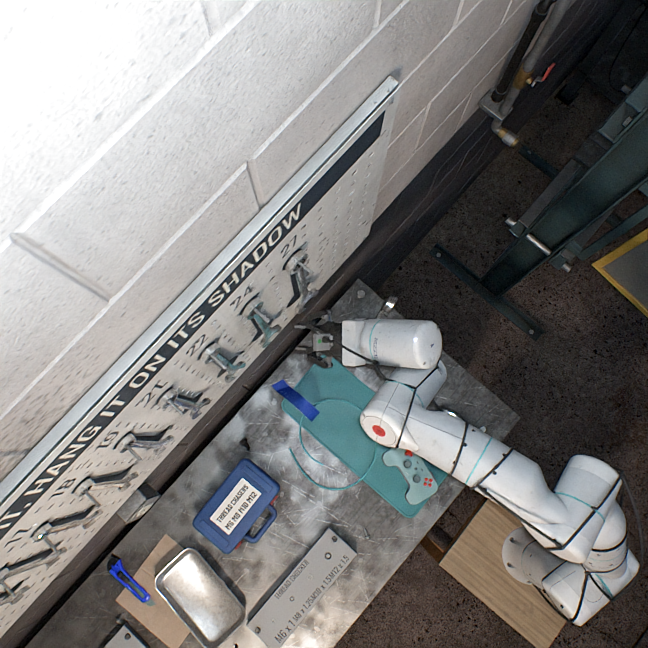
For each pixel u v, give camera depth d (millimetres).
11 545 834
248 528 1584
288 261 961
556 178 1925
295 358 1717
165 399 908
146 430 992
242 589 1601
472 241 2721
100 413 742
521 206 2752
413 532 1628
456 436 1154
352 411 1687
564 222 1825
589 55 2541
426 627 2417
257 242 770
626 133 1314
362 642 2407
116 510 1267
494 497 1118
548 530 1094
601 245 1704
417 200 1790
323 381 1703
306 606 1565
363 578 1606
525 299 2670
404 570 2458
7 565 888
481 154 2270
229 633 1554
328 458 1665
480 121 1690
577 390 2594
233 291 833
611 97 2648
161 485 1661
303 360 1716
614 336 2637
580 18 1855
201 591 1588
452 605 2433
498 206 2752
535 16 1141
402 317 1739
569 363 2616
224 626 1572
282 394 1676
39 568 1069
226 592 1587
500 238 2723
